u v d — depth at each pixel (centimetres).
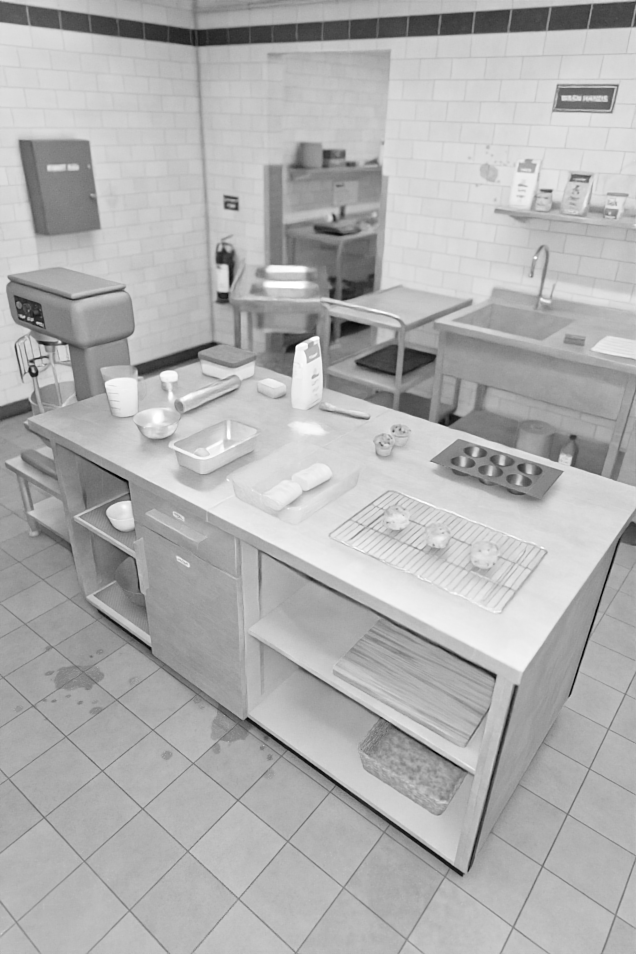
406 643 184.3
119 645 249.2
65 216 396.3
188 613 203.0
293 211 575.2
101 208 429.5
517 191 328.3
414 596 141.3
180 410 222.1
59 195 389.1
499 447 206.6
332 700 213.4
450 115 356.6
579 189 309.9
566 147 326.8
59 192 388.5
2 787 196.1
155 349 504.1
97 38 391.0
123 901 168.9
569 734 218.9
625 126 307.8
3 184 376.2
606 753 212.7
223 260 485.9
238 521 165.1
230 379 238.1
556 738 217.3
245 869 176.9
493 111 342.0
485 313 364.9
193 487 179.4
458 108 352.6
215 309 533.9
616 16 293.8
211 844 182.7
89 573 252.3
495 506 175.0
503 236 363.5
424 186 381.4
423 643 184.5
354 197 635.8
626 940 164.2
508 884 175.4
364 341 592.7
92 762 204.4
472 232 373.8
